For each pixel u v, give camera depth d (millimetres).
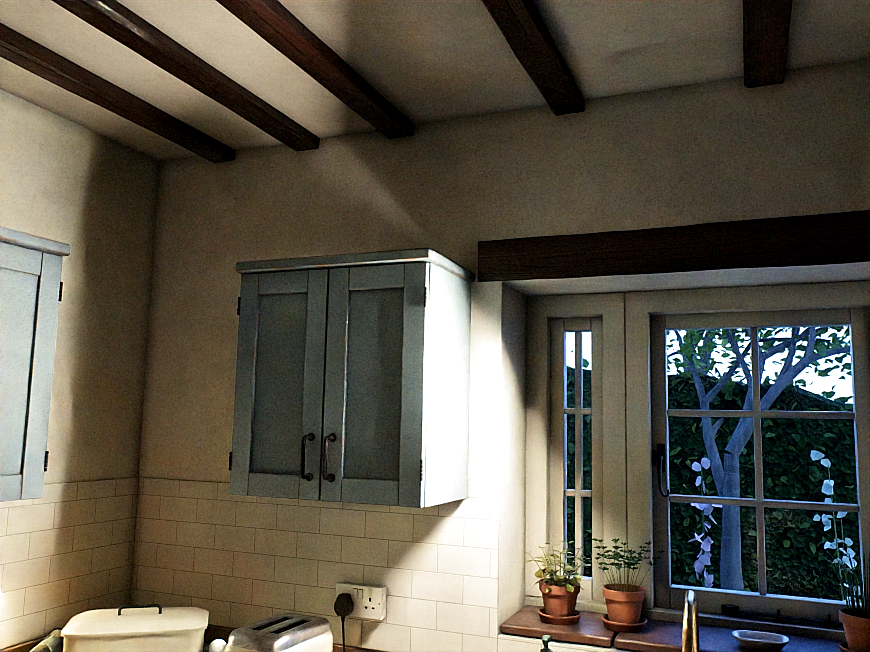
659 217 1999
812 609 2010
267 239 2484
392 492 1844
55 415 2271
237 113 2182
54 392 2270
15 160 2172
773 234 1880
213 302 2538
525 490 2307
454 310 2050
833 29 1722
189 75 1947
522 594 2248
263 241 2489
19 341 1812
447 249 2227
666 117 2025
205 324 2540
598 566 2236
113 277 2495
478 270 2175
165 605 2450
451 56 1887
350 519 2231
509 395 2186
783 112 1911
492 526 2062
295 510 2307
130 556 2517
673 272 1967
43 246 1856
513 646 1999
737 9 1648
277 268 2046
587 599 2237
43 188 2256
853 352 2048
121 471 2502
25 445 1810
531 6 1609
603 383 2253
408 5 1661
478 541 2072
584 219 2077
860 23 1694
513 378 2227
